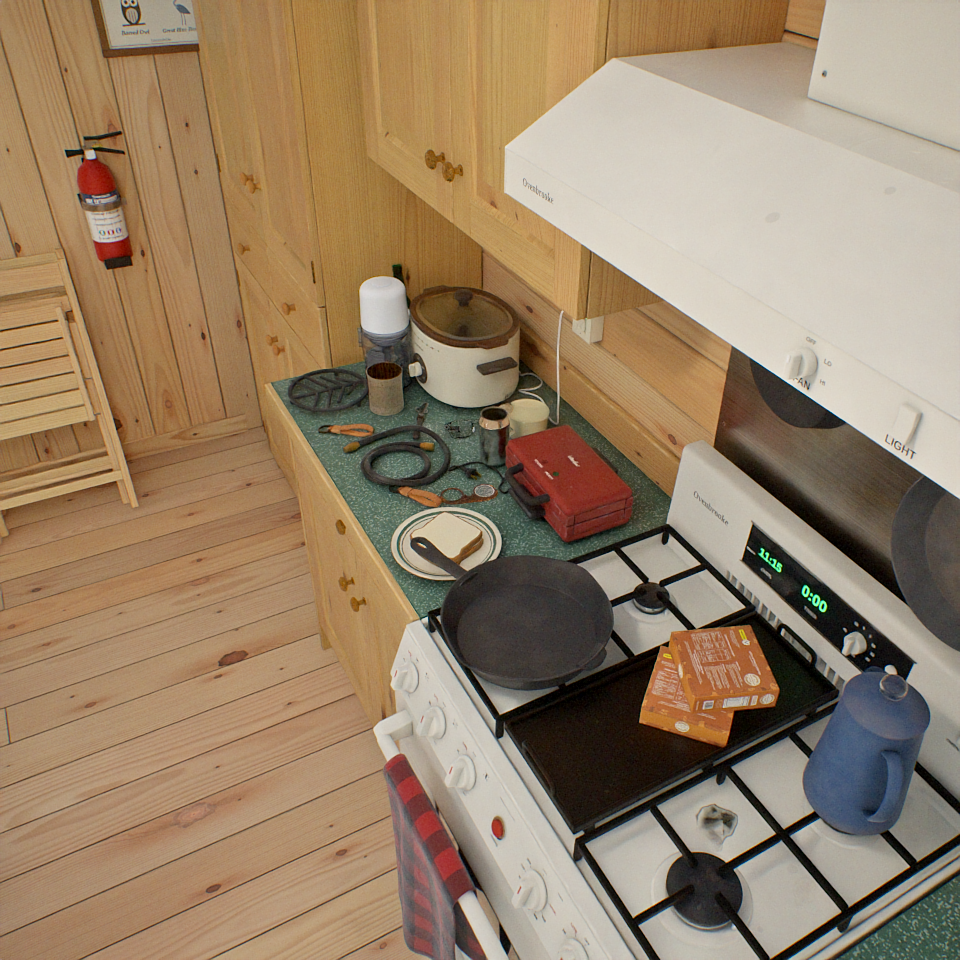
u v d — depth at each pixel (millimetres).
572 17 1166
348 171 2033
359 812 2255
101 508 3161
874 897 1136
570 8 1164
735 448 1631
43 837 2169
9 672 2566
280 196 2202
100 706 2483
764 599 1538
